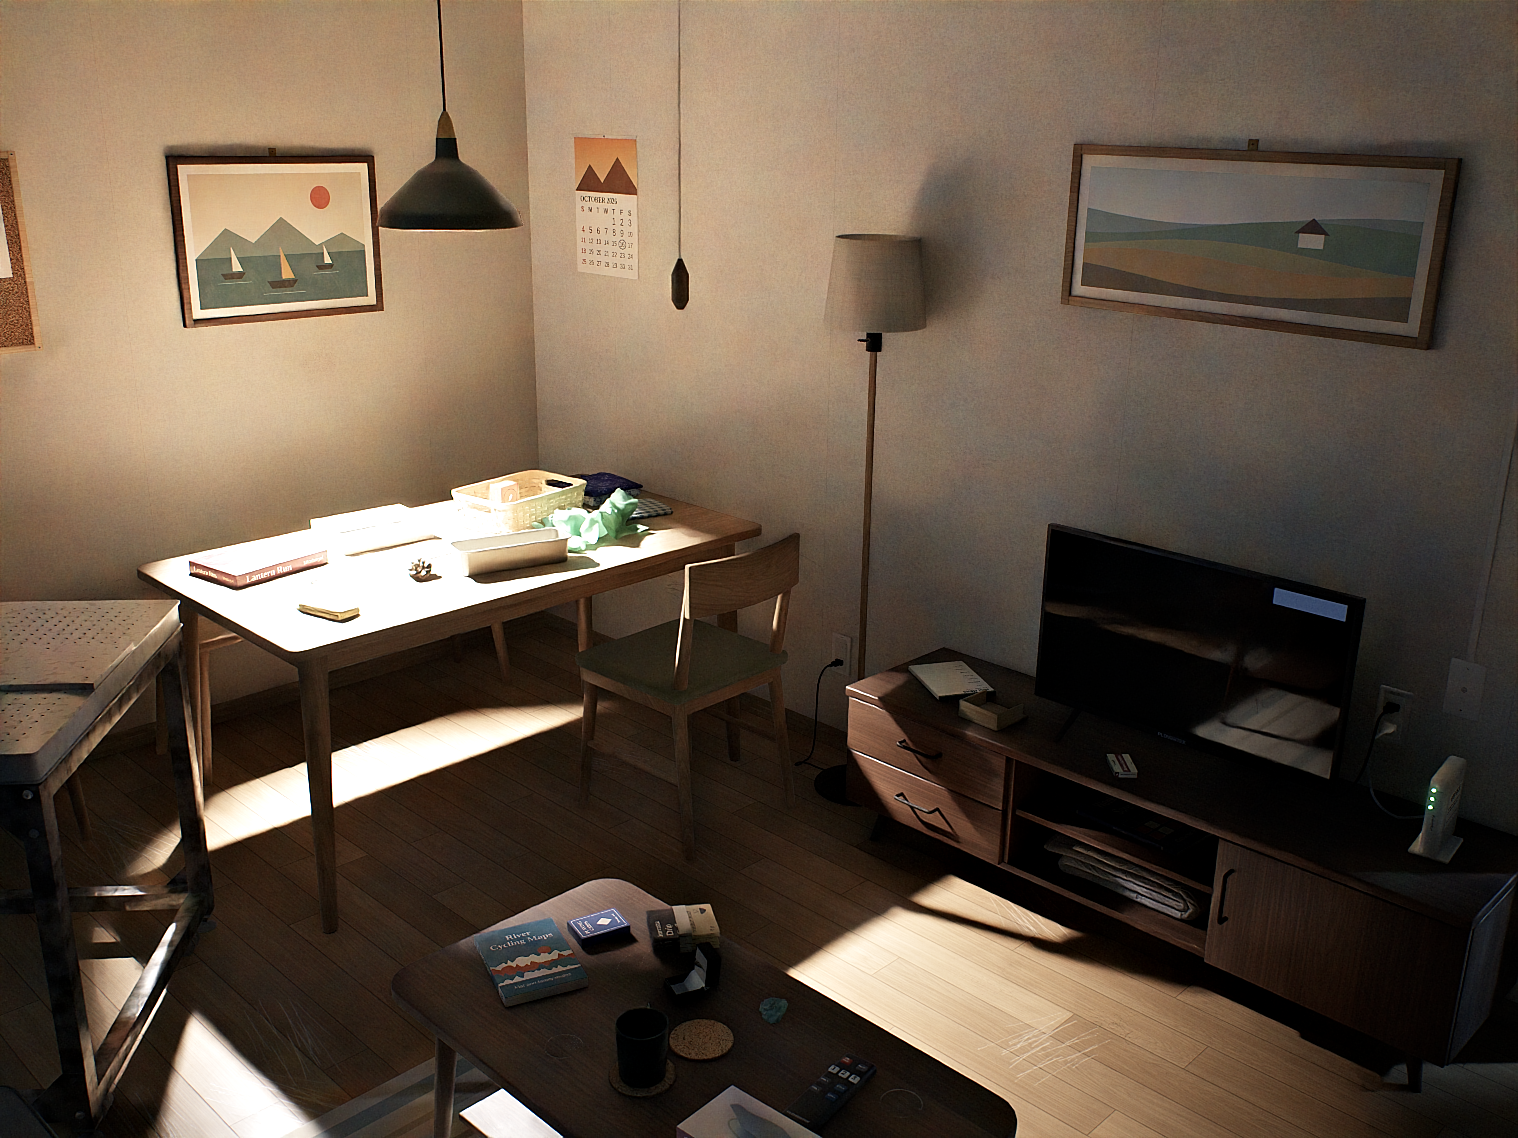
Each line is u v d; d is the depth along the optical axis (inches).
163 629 113.88
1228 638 116.71
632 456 180.14
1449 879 105.20
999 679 141.08
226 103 153.20
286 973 120.53
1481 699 111.83
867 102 142.09
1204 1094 107.38
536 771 157.85
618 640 148.19
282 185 159.00
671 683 137.26
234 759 159.59
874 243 133.22
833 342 152.09
